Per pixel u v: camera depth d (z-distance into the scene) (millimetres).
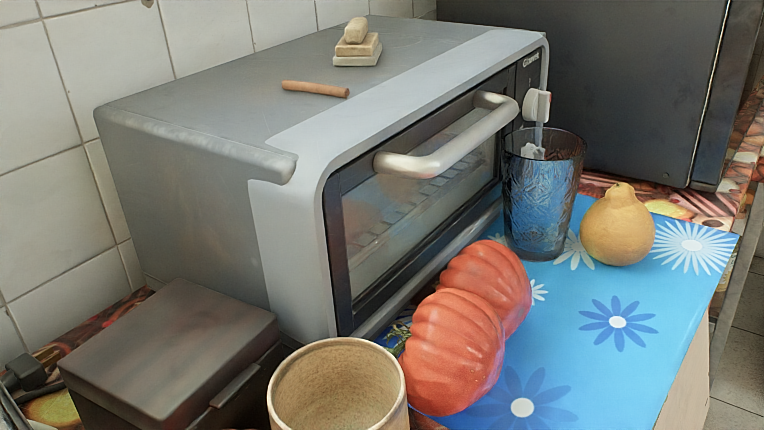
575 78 715
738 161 778
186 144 423
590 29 679
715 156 658
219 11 622
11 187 497
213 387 369
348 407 430
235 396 390
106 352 388
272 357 417
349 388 427
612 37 669
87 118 535
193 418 359
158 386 359
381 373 405
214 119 445
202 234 466
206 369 369
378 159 416
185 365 373
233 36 645
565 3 683
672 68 645
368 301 464
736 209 677
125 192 511
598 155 740
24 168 502
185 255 498
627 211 559
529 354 493
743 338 1673
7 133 484
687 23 618
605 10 661
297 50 607
